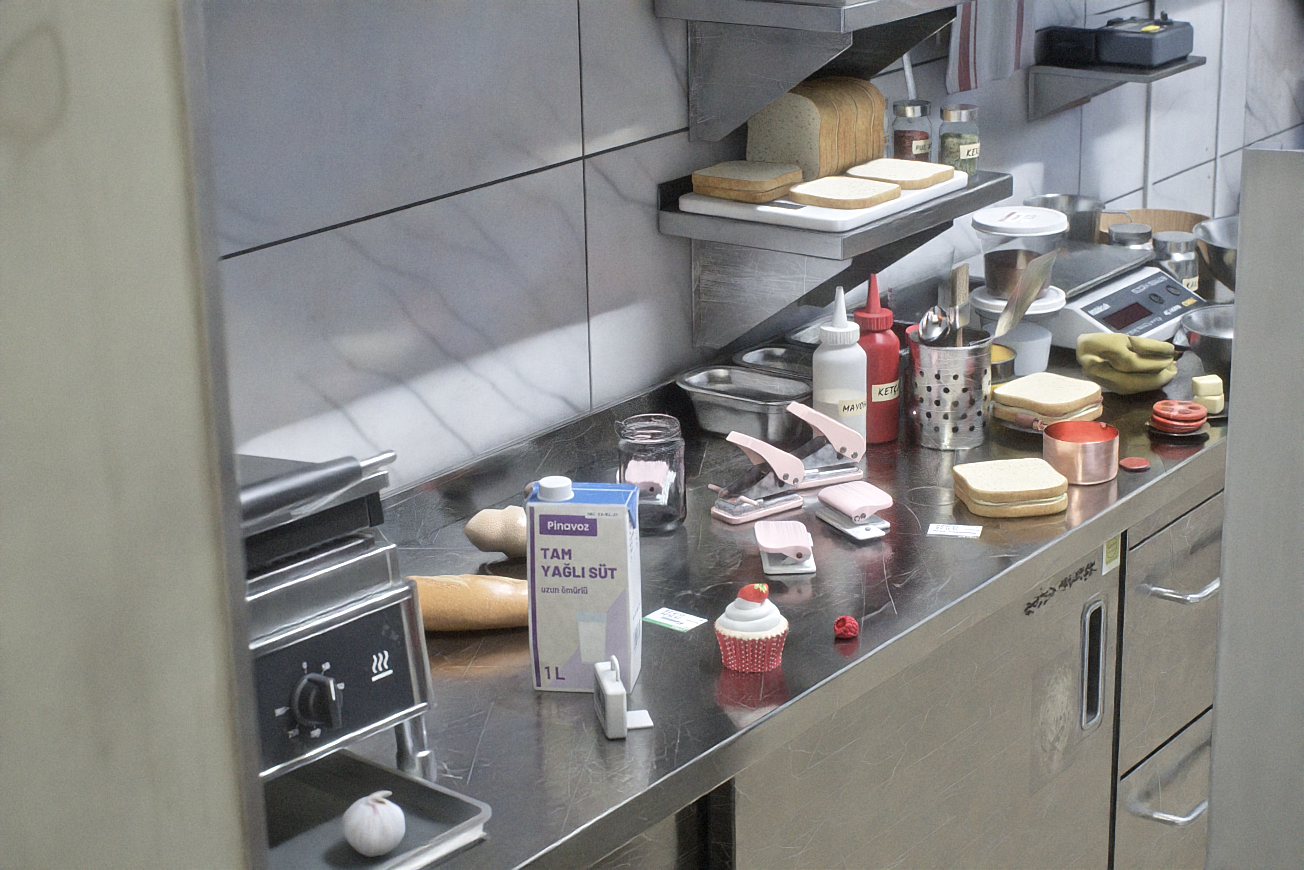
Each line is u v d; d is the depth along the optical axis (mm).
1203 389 2947
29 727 1156
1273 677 2190
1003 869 2678
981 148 3475
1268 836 2237
